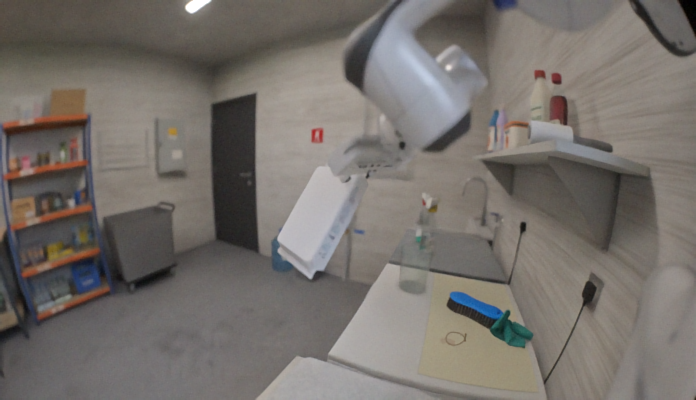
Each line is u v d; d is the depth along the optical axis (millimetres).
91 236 1737
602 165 233
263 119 2835
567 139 300
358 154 370
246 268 2835
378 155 403
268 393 409
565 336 372
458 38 1622
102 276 2029
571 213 459
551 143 267
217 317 1883
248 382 1274
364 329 618
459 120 223
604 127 276
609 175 256
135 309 1779
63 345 1059
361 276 2595
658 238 112
